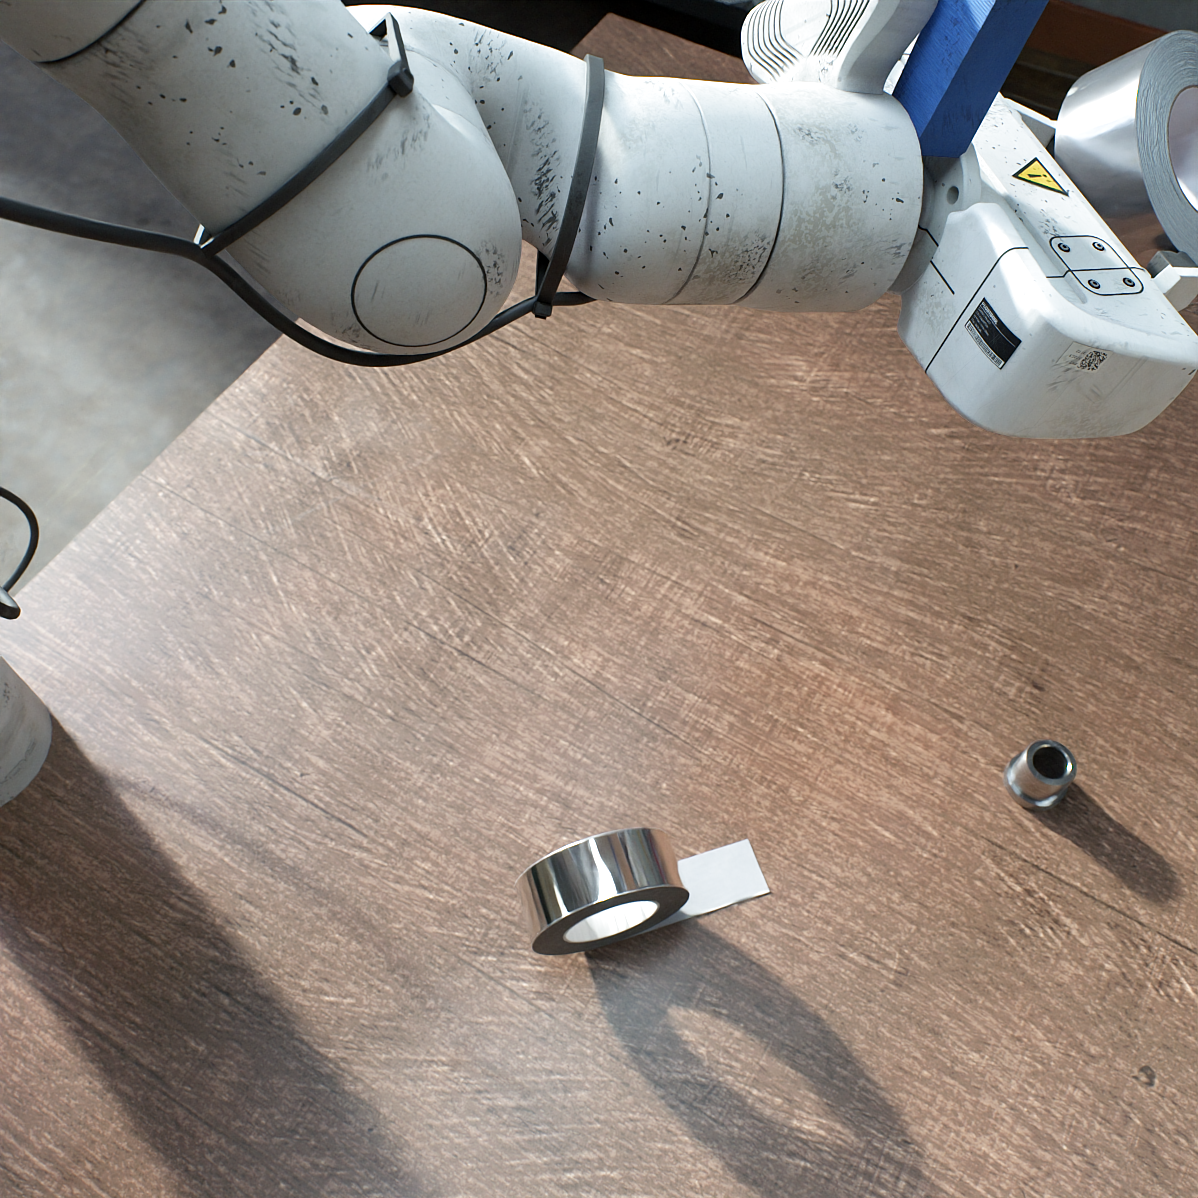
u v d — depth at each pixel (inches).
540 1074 23.27
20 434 69.25
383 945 24.63
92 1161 22.49
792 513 30.54
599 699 27.67
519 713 27.49
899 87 15.05
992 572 29.55
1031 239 15.58
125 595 29.25
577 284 14.71
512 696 27.72
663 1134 22.69
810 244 14.44
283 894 25.21
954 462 31.41
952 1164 22.41
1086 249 15.62
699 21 91.00
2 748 25.23
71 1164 22.46
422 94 11.33
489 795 26.40
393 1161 22.46
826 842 25.80
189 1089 23.15
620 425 32.13
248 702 27.66
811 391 32.77
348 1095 23.08
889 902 25.09
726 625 28.74
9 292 75.49
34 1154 22.56
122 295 75.34
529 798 26.36
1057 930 24.77
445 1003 24.00
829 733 27.19
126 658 28.30
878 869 25.47
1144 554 29.82
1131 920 24.88
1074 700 27.63
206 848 25.76
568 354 33.54
